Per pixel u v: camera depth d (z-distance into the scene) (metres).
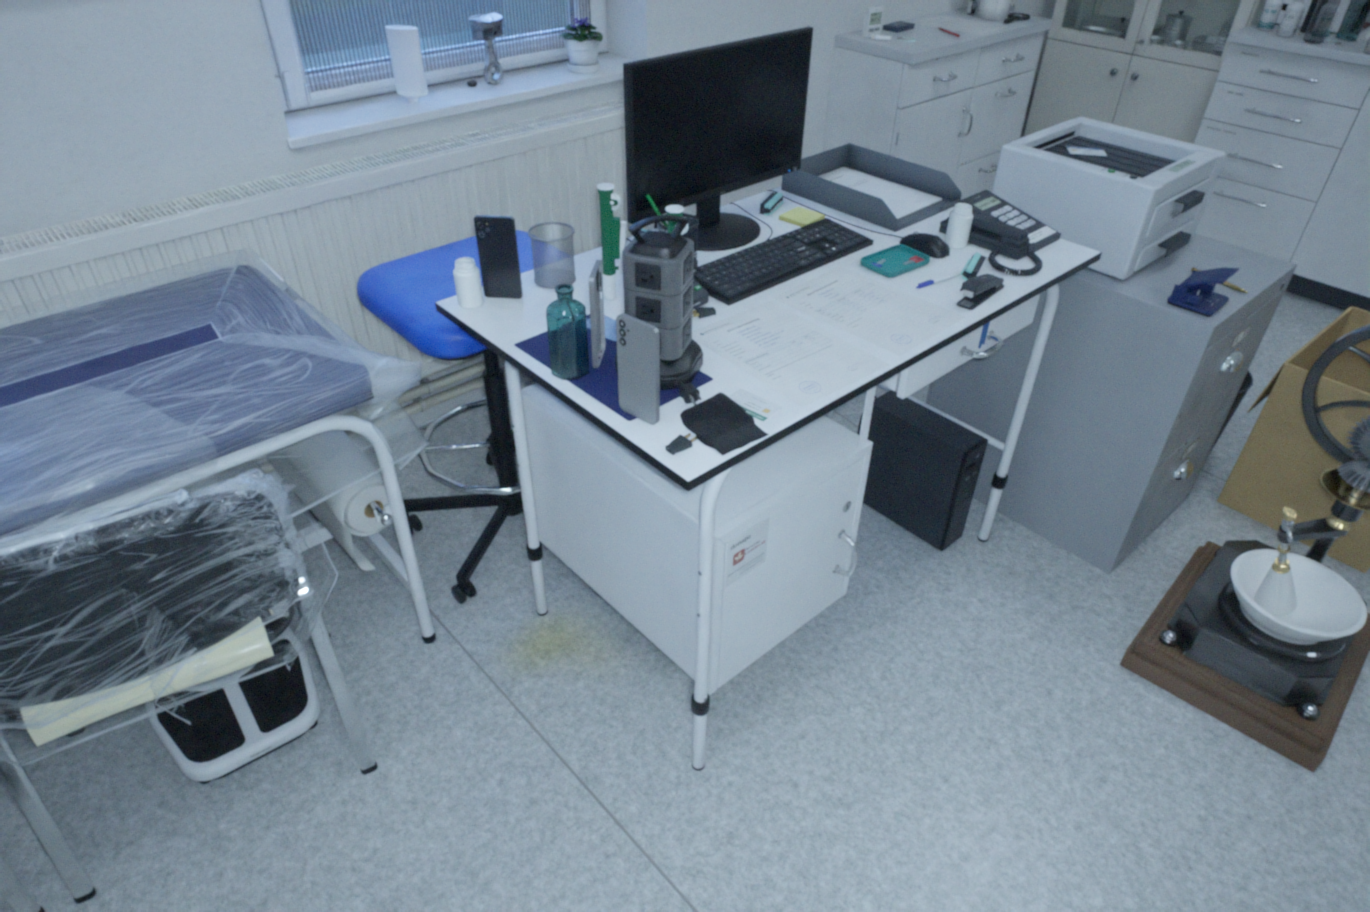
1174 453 2.116
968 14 3.480
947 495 2.210
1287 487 2.333
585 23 2.557
